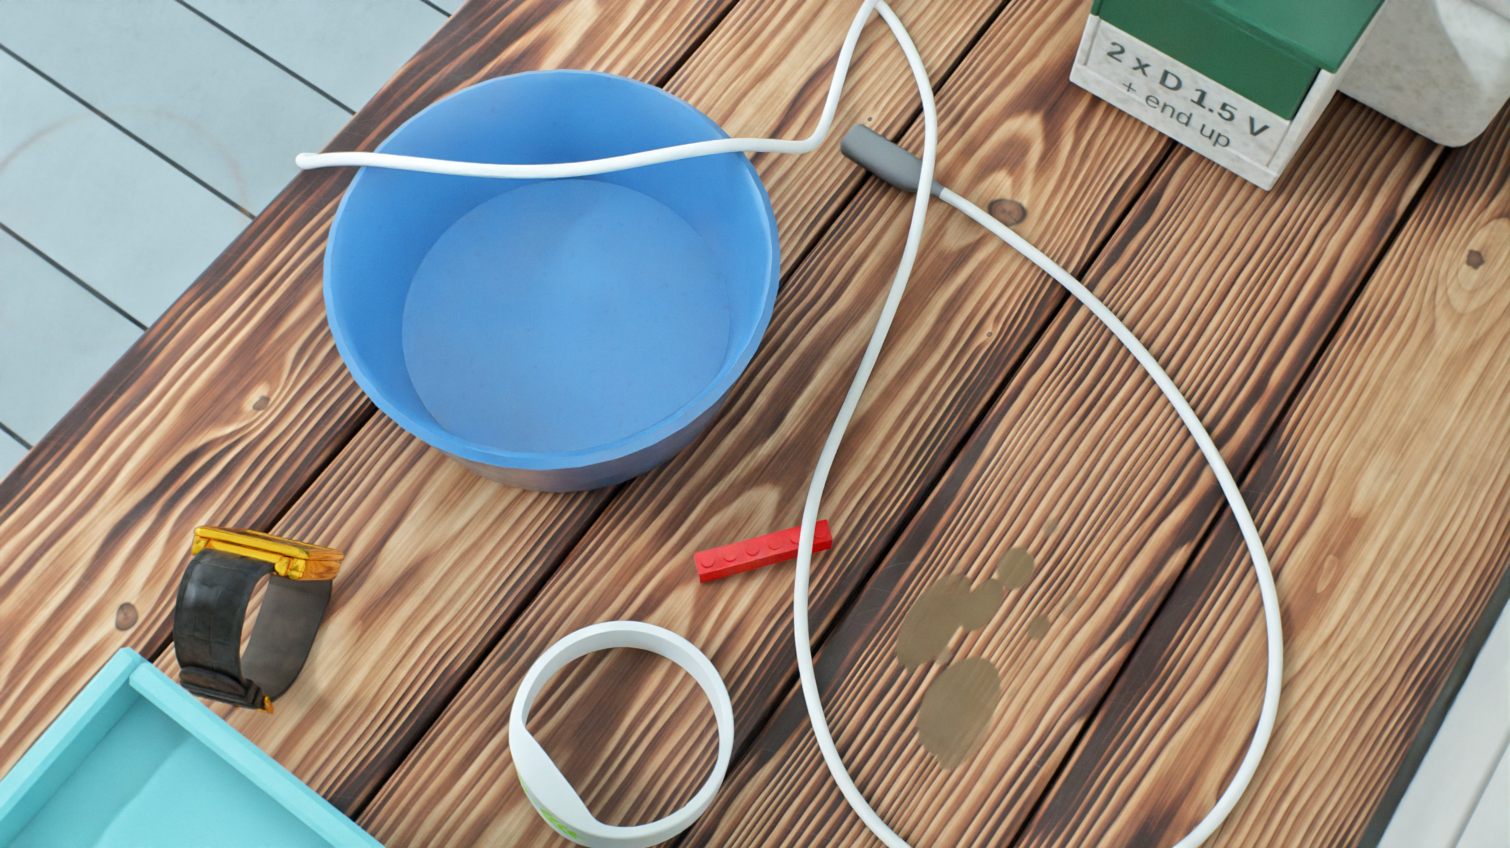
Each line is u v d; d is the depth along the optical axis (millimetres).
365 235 556
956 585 550
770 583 551
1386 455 572
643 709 533
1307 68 546
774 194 616
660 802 520
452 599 548
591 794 521
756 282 546
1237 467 570
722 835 516
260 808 410
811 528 544
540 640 542
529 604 550
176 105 954
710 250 595
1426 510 563
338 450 576
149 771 413
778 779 523
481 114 573
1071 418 577
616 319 583
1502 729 471
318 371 584
